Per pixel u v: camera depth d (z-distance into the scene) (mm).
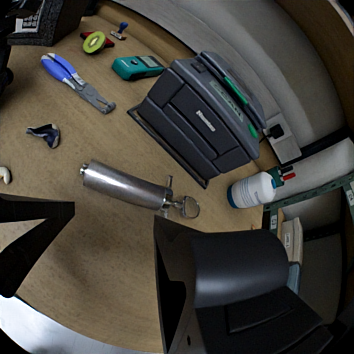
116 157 202
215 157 238
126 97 250
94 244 144
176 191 247
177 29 289
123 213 182
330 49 104
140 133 243
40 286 79
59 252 114
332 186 383
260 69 318
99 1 237
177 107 204
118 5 258
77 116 180
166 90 191
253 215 387
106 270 140
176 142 251
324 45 114
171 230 51
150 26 317
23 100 121
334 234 463
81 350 73
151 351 104
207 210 276
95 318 99
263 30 223
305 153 382
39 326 58
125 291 140
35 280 79
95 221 156
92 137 187
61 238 122
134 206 195
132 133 233
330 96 233
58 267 106
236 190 307
